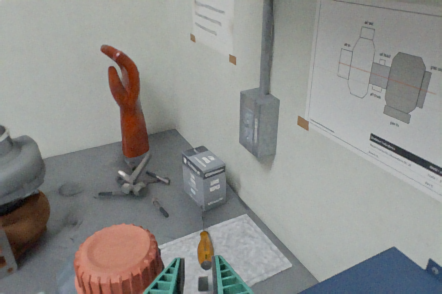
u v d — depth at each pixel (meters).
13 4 0.942
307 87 0.629
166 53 1.180
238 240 0.805
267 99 0.704
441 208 0.462
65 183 1.001
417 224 0.498
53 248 0.795
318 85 0.601
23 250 0.784
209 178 0.857
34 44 0.998
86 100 1.123
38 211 0.768
